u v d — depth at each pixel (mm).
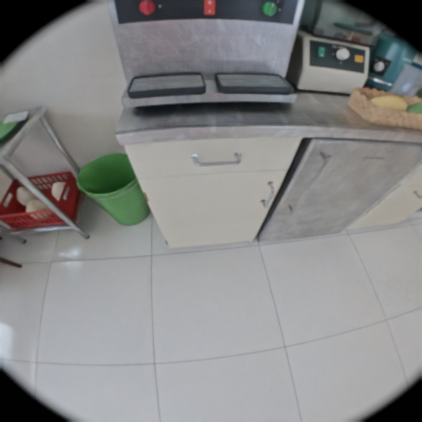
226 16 354
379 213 1024
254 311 989
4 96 702
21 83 678
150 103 442
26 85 692
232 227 940
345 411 702
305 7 493
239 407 734
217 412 720
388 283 1070
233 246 1194
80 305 963
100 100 842
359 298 1024
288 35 398
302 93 566
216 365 841
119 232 1220
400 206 982
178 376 806
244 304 1009
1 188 1202
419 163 685
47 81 705
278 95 459
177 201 706
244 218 876
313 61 500
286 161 590
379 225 1197
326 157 541
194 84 425
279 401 747
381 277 1093
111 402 716
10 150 603
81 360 811
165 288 1043
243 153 544
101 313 949
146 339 894
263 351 880
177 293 1030
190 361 847
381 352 853
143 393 752
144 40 380
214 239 1038
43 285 1004
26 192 1057
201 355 865
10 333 835
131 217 1157
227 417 707
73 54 638
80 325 906
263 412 720
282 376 812
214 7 331
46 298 966
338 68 513
